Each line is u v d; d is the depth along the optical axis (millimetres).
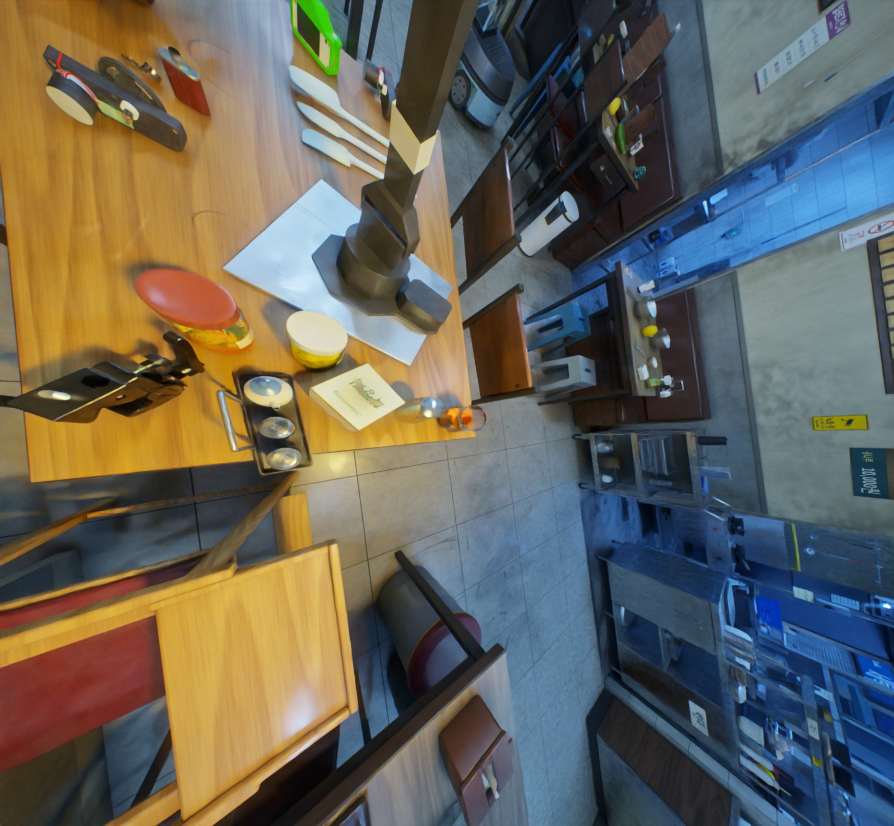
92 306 269
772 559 2621
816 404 1426
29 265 248
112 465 269
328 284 403
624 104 1648
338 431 412
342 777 426
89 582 359
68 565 623
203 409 315
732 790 1618
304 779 549
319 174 425
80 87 257
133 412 268
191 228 322
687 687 1860
